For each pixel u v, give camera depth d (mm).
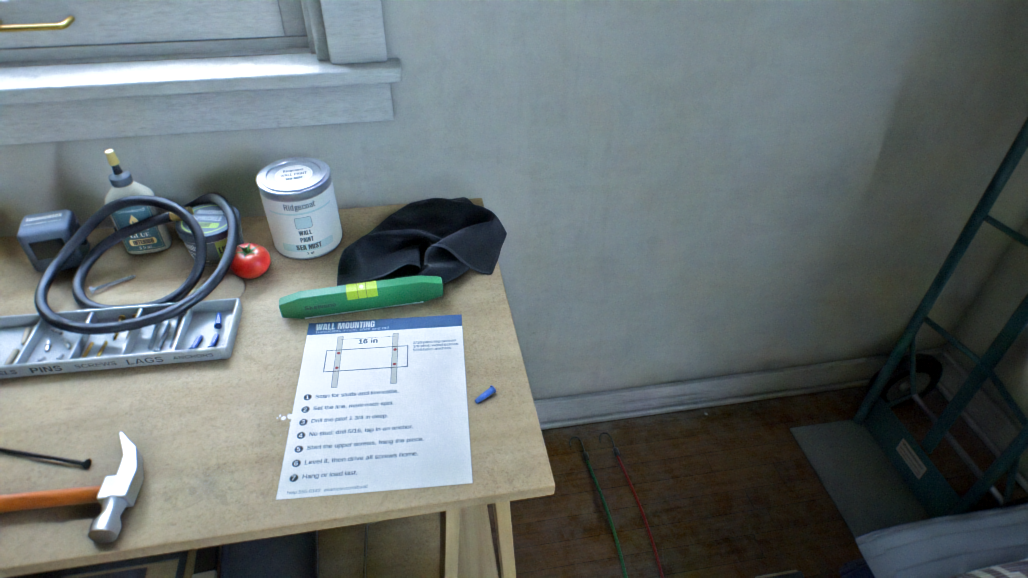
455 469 749
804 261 1522
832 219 1451
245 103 1038
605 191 1291
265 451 763
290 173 997
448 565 890
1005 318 1645
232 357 874
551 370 1613
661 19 1085
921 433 1737
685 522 1528
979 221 1310
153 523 692
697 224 1390
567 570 1436
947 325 1786
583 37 1081
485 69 1086
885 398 1739
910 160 1380
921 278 1637
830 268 1553
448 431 789
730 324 1621
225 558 1133
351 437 780
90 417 795
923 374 1702
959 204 1491
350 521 709
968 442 1717
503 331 922
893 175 1399
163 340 882
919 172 1406
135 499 708
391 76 1020
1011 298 1623
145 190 990
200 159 1100
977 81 1279
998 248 1615
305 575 1138
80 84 950
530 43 1071
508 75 1100
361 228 1102
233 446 768
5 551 666
